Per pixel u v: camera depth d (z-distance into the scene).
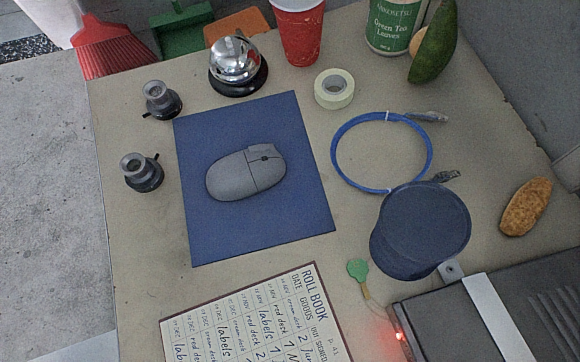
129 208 0.469
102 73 1.510
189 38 1.579
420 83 0.491
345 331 0.394
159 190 0.475
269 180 0.443
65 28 1.522
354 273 0.411
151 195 0.473
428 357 0.339
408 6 0.451
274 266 0.426
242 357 0.383
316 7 0.436
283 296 0.403
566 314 0.345
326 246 0.430
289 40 0.485
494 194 0.440
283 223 0.442
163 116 0.507
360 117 0.483
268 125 0.498
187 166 0.483
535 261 0.364
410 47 0.469
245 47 0.491
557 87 0.424
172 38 1.585
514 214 0.405
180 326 0.399
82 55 1.443
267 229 0.441
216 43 0.498
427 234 0.330
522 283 0.357
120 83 0.547
